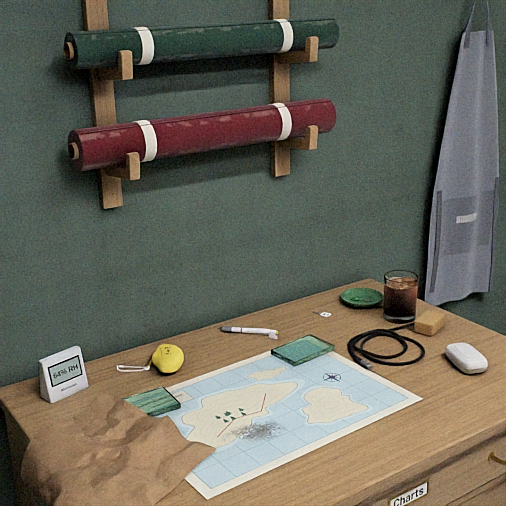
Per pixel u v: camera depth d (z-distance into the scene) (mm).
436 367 1620
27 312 1590
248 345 1737
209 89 1694
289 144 1781
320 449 1348
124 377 1609
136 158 1484
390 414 1450
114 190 1607
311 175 1923
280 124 1693
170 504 1215
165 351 1632
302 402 1497
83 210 1601
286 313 1899
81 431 1410
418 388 1539
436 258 2200
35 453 1364
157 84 1621
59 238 1587
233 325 1839
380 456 1324
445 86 2109
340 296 1946
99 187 1601
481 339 1740
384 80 1977
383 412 1455
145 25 1571
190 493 1240
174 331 1812
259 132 1669
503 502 1535
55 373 1516
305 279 2004
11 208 1513
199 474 1285
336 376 1591
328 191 1969
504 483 1518
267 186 1854
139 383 1584
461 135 2141
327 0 1811
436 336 1759
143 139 1517
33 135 1500
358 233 2068
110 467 1293
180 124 1567
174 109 1659
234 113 1640
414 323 1814
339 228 2024
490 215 2297
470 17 2034
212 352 1708
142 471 1281
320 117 1752
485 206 2283
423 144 2120
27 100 1476
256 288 1918
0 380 1596
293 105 1723
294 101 1757
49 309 1616
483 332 1773
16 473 1624
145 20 1568
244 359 1673
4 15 1411
